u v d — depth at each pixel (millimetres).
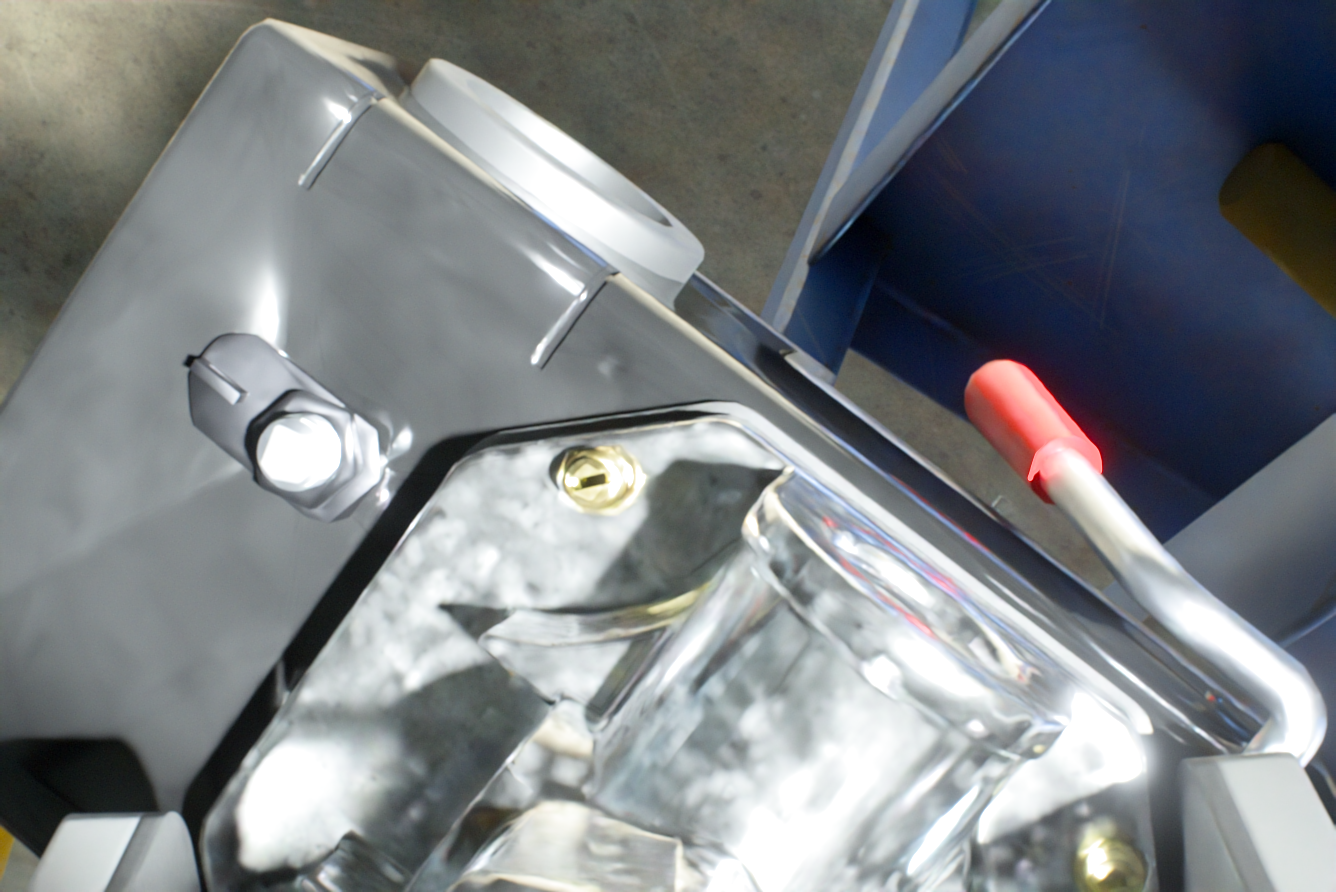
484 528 131
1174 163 685
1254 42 639
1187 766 124
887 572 125
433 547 132
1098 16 653
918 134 670
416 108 144
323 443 135
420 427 138
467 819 114
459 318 137
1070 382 774
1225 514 304
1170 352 747
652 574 130
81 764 144
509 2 1415
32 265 1801
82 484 143
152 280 141
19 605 144
